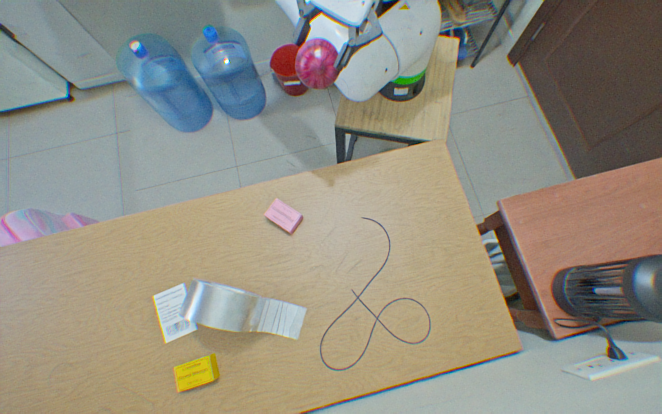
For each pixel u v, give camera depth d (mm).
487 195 1627
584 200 782
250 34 1562
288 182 803
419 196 790
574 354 615
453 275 739
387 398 649
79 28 1471
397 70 744
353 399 700
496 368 654
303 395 679
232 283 741
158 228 777
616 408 394
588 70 1375
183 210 788
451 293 729
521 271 828
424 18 712
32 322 724
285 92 1797
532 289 743
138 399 681
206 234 771
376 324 714
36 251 766
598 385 465
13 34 1415
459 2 1535
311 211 783
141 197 1646
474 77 1807
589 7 1297
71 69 1660
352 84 710
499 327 709
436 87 949
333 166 813
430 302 725
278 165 1683
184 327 716
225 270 749
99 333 716
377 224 773
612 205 778
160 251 762
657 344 556
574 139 1536
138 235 773
